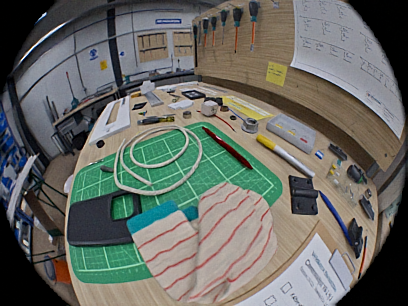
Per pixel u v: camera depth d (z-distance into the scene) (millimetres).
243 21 266
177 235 92
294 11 98
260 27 236
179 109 371
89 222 87
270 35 230
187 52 2166
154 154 205
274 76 313
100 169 175
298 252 66
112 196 124
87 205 105
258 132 254
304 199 114
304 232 84
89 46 946
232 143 221
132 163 189
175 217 107
